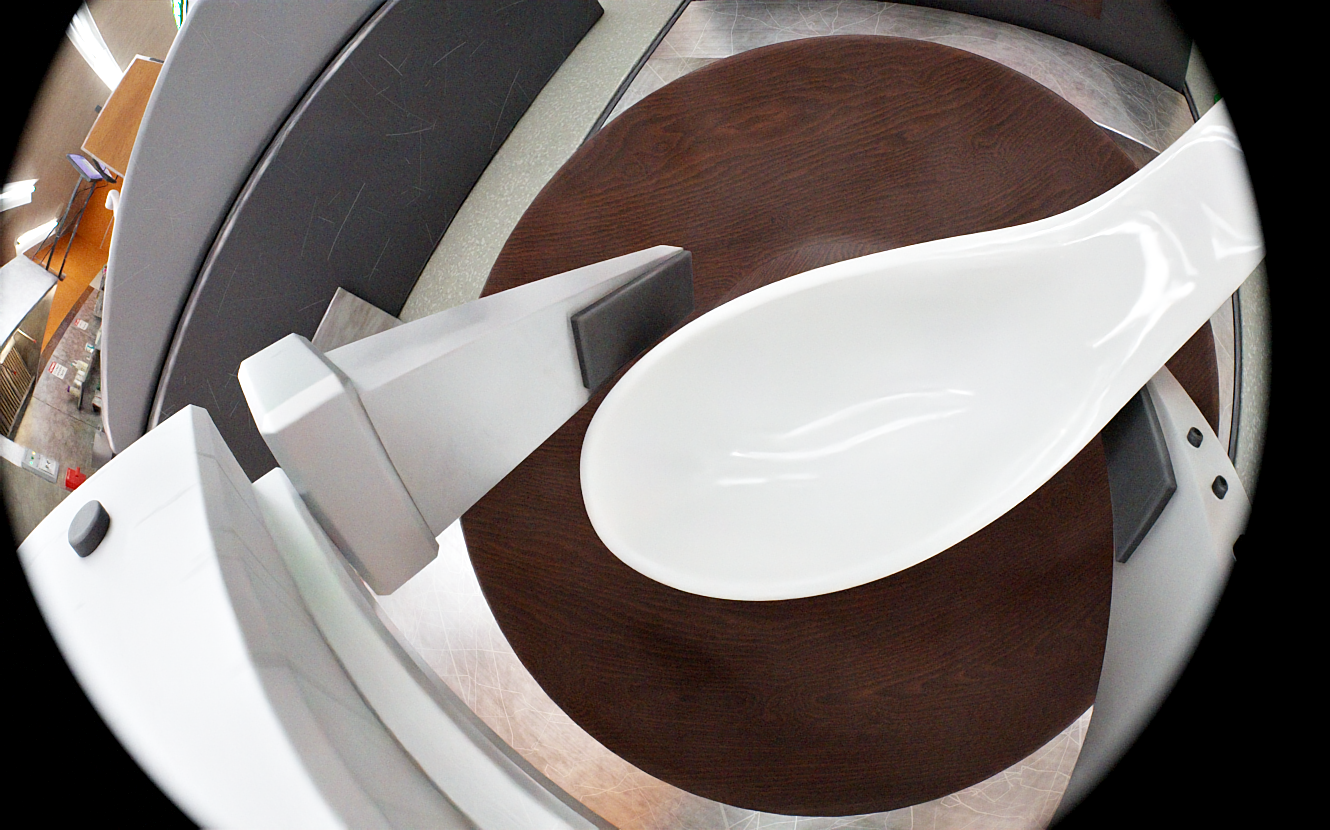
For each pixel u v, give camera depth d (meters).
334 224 0.187
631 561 0.066
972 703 0.052
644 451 0.079
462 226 0.233
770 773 0.057
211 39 0.115
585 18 0.254
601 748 0.109
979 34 0.133
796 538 0.065
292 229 0.171
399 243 0.219
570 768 0.109
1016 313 0.052
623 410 0.077
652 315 0.084
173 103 0.114
